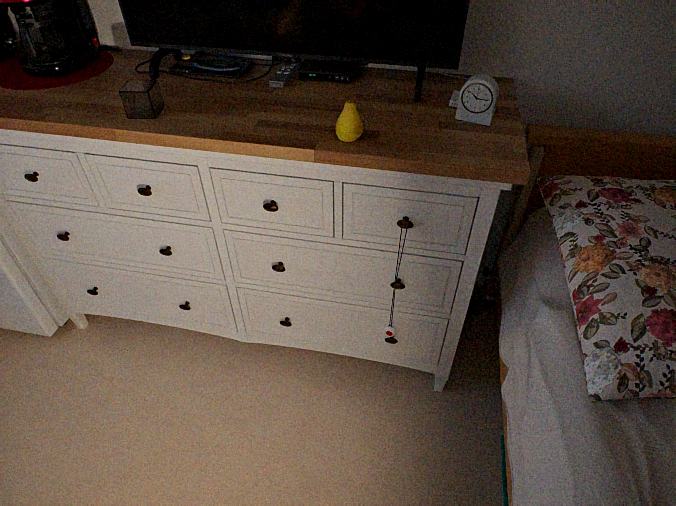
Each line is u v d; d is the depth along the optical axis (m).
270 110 1.291
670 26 1.287
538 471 0.920
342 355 1.864
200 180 1.282
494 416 1.670
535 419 0.992
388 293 1.432
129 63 1.551
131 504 1.454
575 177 1.295
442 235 1.240
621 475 0.836
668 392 0.905
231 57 1.518
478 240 1.226
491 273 1.876
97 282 1.703
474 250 1.251
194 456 1.565
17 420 1.661
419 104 1.317
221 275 1.534
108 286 1.706
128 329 1.963
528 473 0.950
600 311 0.990
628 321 0.952
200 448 1.585
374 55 1.352
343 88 1.399
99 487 1.492
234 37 1.399
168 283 1.621
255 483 1.500
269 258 1.434
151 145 1.228
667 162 1.415
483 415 1.673
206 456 1.565
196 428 1.638
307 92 1.378
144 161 1.274
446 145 1.147
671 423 0.929
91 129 1.227
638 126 1.482
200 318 1.725
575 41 1.358
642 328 0.935
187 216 1.383
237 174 1.240
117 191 1.372
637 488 0.827
